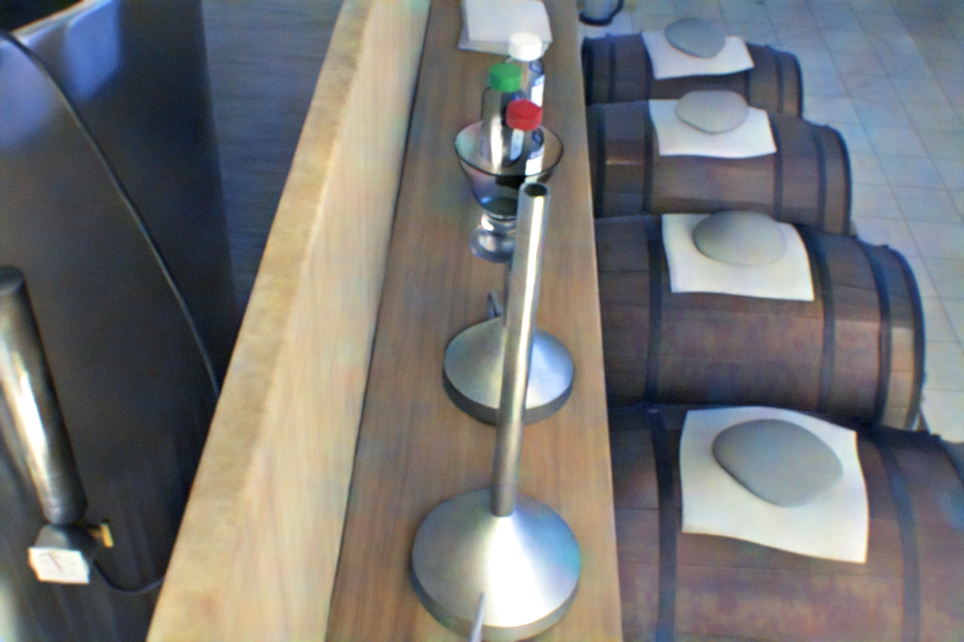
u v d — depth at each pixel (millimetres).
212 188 1061
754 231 1452
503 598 731
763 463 1098
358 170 763
